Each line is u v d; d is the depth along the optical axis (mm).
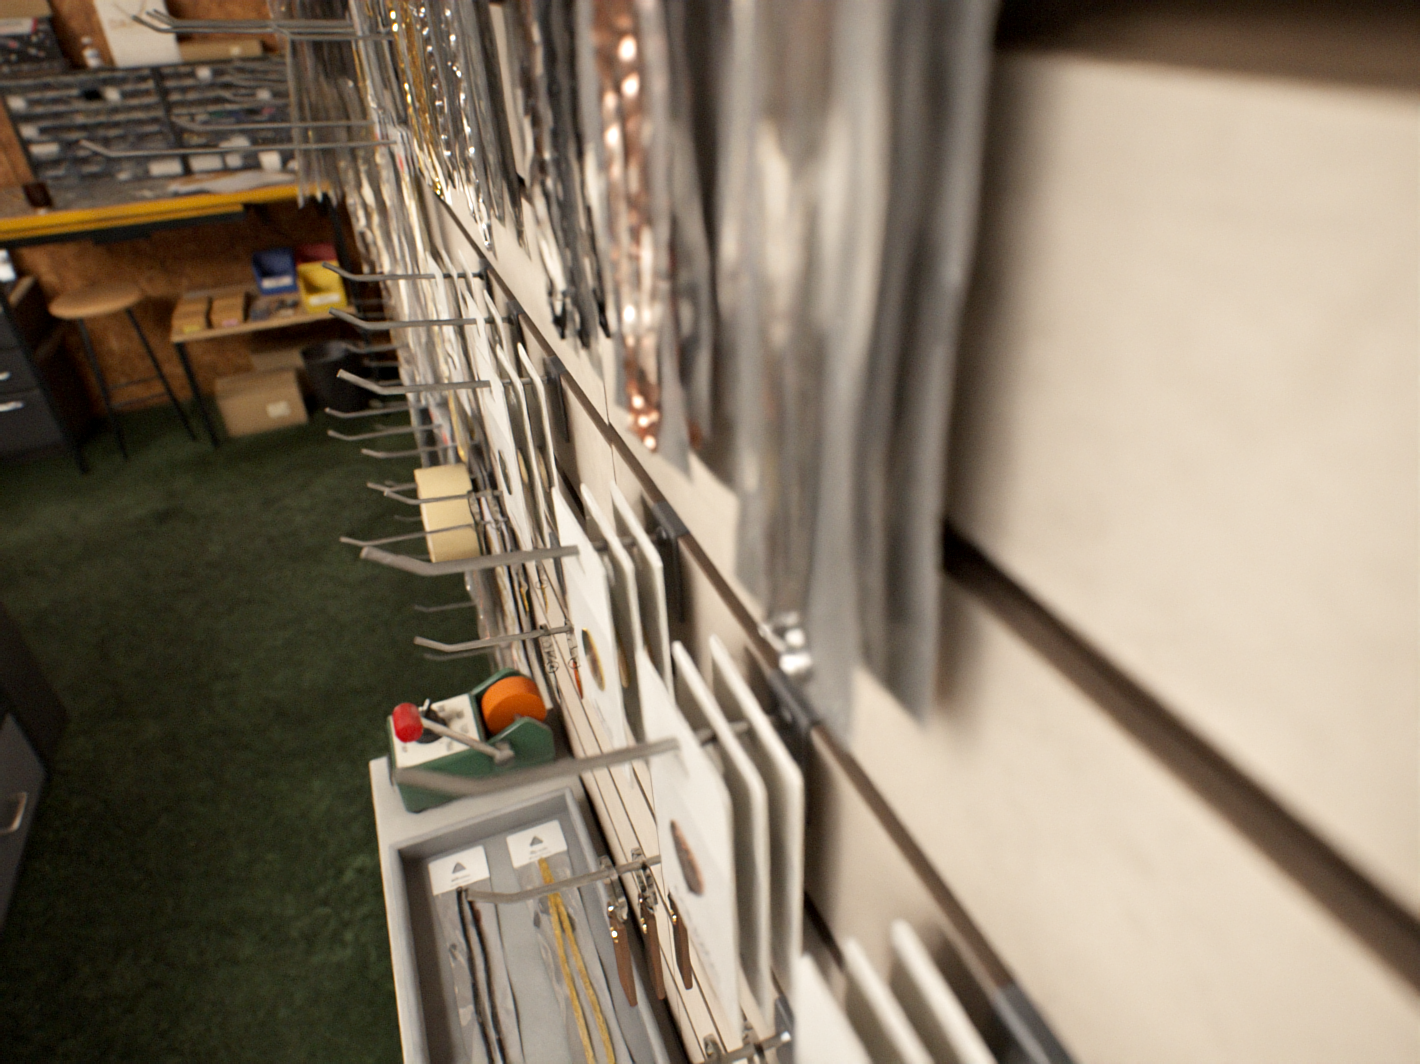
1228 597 101
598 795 747
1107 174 102
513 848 766
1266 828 109
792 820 225
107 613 2710
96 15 3302
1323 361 84
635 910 699
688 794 240
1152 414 105
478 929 701
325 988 1690
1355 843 93
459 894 730
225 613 2693
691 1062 607
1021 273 120
